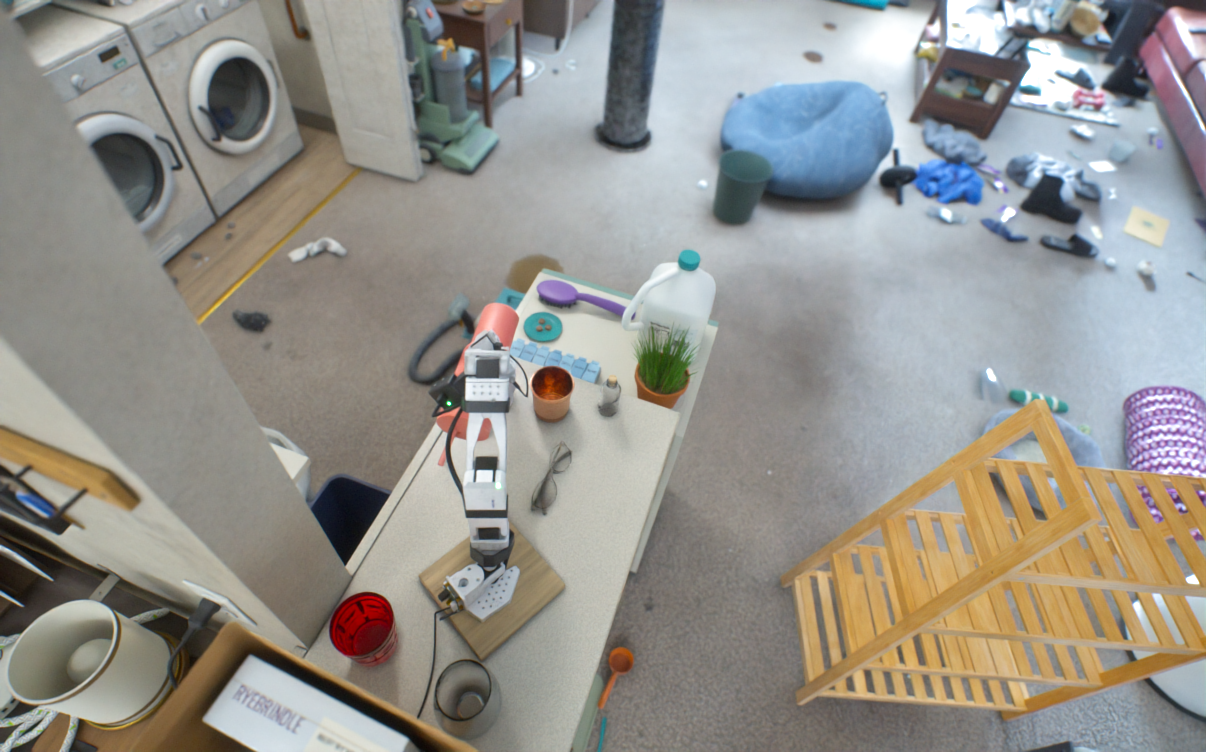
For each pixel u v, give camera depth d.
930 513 1.390
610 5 4.536
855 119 2.982
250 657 0.651
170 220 2.555
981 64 3.489
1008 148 3.724
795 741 1.701
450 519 1.056
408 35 2.736
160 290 0.483
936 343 2.676
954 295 2.875
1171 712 1.822
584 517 1.077
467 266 2.746
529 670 0.921
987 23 3.817
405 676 0.904
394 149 2.958
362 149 3.020
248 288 2.567
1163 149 3.860
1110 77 4.244
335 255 2.725
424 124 3.090
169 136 2.434
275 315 2.489
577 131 3.478
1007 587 1.805
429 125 3.084
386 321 2.514
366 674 0.901
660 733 1.688
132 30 2.172
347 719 0.624
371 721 0.624
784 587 1.964
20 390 0.449
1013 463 1.141
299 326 2.463
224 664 0.645
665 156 3.393
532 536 1.049
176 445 0.548
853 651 1.466
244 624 0.964
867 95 3.025
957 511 2.179
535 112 3.566
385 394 2.296
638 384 1.295
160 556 0.769
